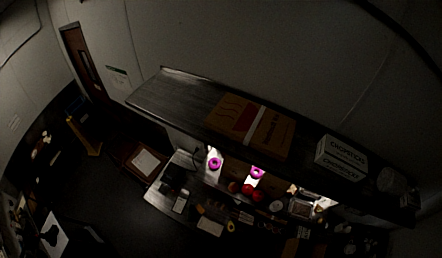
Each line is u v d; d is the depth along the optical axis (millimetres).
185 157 1578
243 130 587
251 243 1137
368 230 981
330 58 427
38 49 988
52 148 1797
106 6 611
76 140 2402
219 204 1331
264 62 571
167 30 636
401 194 376
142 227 1822
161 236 1789
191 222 1220
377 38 274
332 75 465
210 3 467
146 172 1511
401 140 421
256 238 1163
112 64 1064
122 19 665
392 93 350
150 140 1927
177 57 744
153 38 705
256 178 1268
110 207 1905
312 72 502
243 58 600
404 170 483
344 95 489
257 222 1248
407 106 326
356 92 450
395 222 379
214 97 730
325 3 302
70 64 1617
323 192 490
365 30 285
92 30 832
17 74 768
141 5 559
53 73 1464
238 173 1108
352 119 533
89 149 2258
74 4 642
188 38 631
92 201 1895
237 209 1308
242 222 1245
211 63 688
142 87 756
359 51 347
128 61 942
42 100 1422
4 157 738
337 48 388
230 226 1179
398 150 457
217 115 621
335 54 406
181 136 1394
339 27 334
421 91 245
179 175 1325
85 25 813
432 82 183
